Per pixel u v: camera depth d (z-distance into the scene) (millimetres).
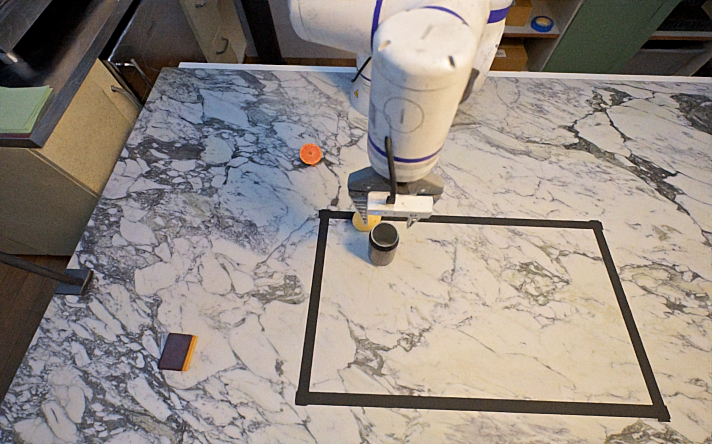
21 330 1420
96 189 945
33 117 752
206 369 640
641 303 699
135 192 829
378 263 716
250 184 840
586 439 587
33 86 807
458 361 646
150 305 697
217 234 775
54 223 1151
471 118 947
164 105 970
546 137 914
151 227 783
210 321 682
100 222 789
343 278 725
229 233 776
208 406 610
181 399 616
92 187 931
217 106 969
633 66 1885
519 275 728
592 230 780
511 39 1958
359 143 903
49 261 1567
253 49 2213
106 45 981
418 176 409
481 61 706
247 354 652
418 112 307
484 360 647
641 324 679
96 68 934
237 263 741
